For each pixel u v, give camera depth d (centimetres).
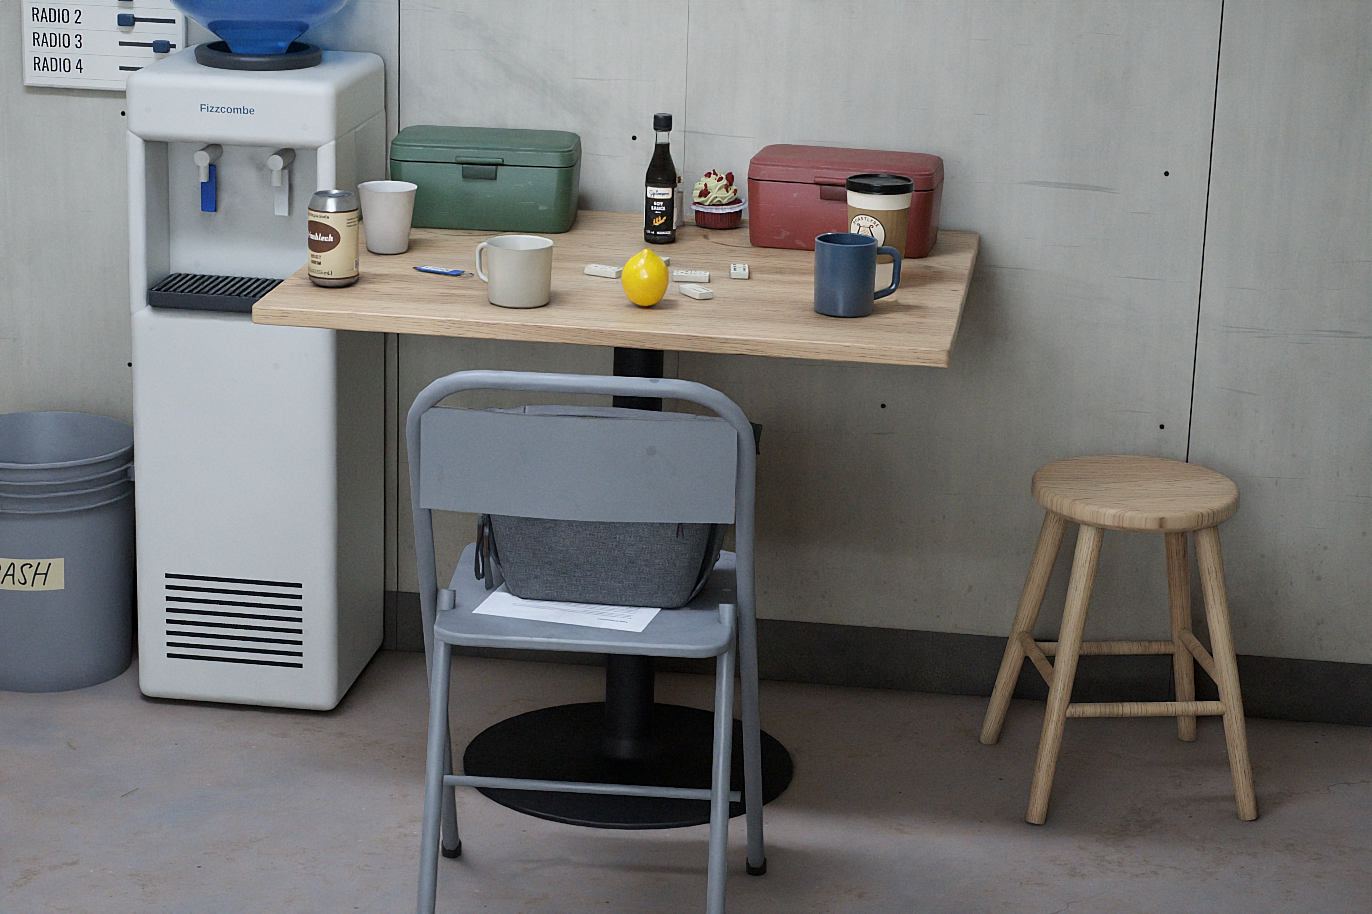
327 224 393.4
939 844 410.4
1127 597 459.1
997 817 420.1
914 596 464.0
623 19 446.5
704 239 433.6
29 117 464.2
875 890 395.1
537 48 449.6
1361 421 446.5
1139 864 405.8
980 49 439.9
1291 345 445.0
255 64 430.4
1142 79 437.7
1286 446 449.2
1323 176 437.6
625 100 449.7
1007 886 397.5
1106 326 448.3
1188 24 434.6
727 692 357.1
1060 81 439.5
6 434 471.3
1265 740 451.9
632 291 388.7
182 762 431.1
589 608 361.7
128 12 455.8
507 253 385.8
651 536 359.1
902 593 464.2
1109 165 441.7
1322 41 432.5
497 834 409.3
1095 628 461.2
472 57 451.4
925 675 466.9
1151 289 445.8
